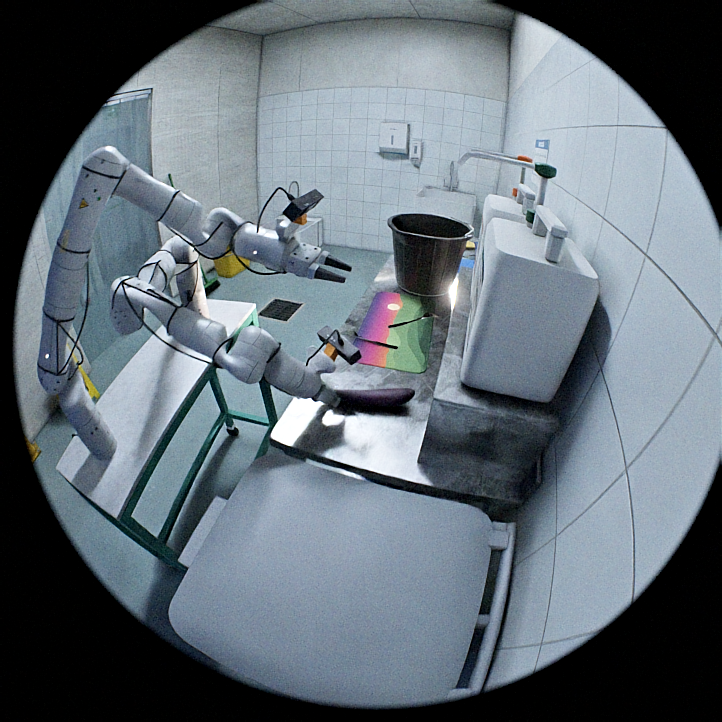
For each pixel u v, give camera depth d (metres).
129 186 0.413
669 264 0.260
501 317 0.489
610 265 0.446
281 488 0.554
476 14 1.650
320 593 0.399
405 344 1.043
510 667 0.278
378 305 1.219
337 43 2.399
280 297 2.924
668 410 0.234
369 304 1.226
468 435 0.611
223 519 0.506
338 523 0.508
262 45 2.487
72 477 0.502
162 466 1.463
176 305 0.557
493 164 2.886
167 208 0.468
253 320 1.191
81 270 0.386
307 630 0.341
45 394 1.434
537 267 0.430
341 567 0.441
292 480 0.573
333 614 0.370
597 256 0.507
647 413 0.278
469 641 0.349
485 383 0.570
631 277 0.367
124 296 0.502
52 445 1.308
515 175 1.760
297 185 3.546
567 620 0.241
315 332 2.525
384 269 1.475
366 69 2.572
